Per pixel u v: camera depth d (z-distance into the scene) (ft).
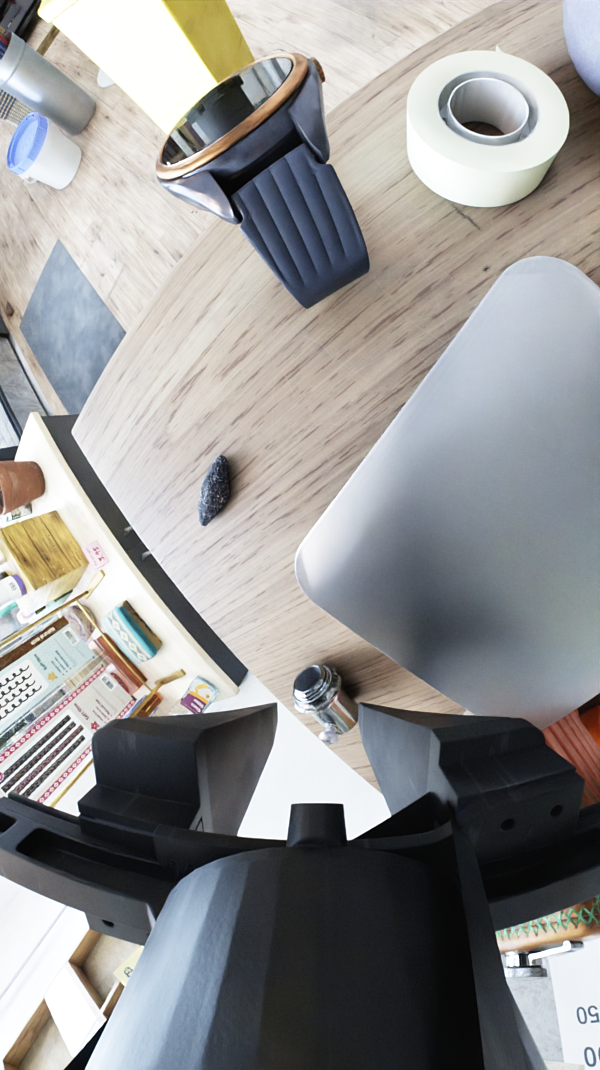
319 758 1.361
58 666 2.053
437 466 0.222
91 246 3.292
